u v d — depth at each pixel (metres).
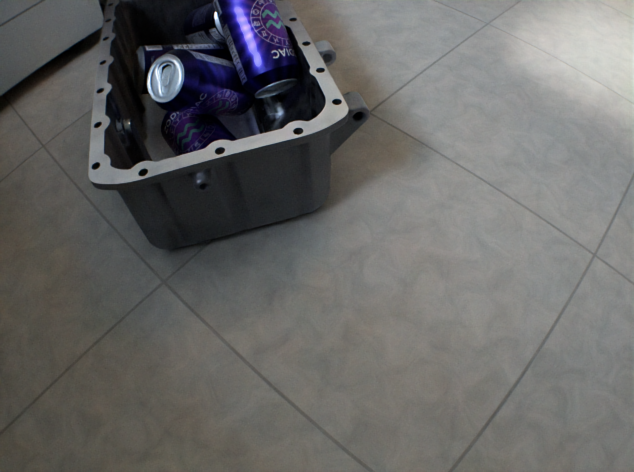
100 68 0.445
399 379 0.393
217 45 0.557
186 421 0.377
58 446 0.359
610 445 0.343
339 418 0.377
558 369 0.388
